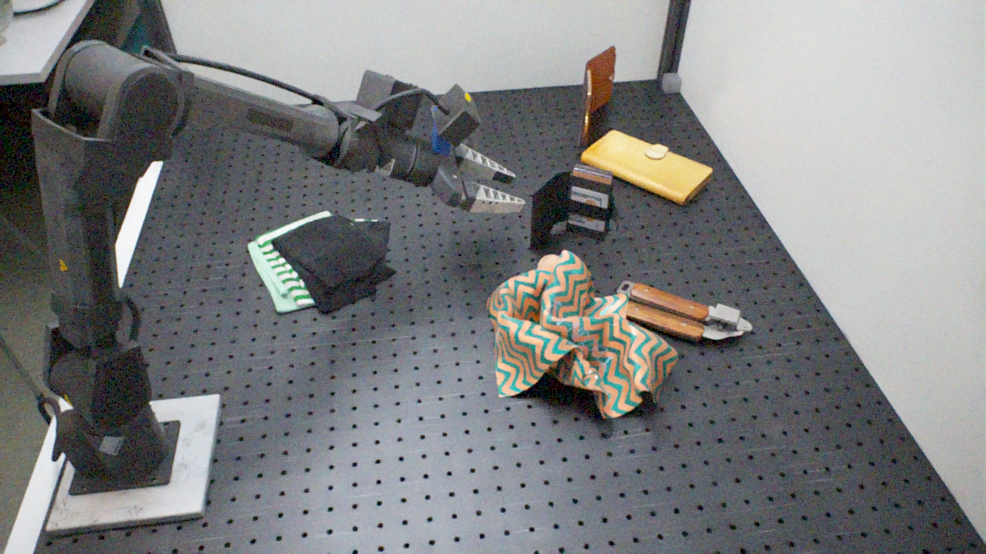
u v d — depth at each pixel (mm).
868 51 827
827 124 920
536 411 843
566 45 1352
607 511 750
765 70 1060
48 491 774
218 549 722
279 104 722
